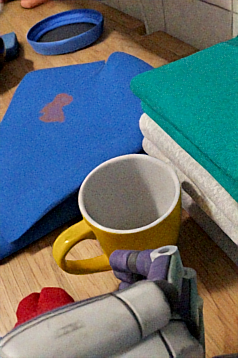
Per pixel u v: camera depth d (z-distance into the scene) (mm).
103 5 904
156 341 124
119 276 205
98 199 341
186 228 392
